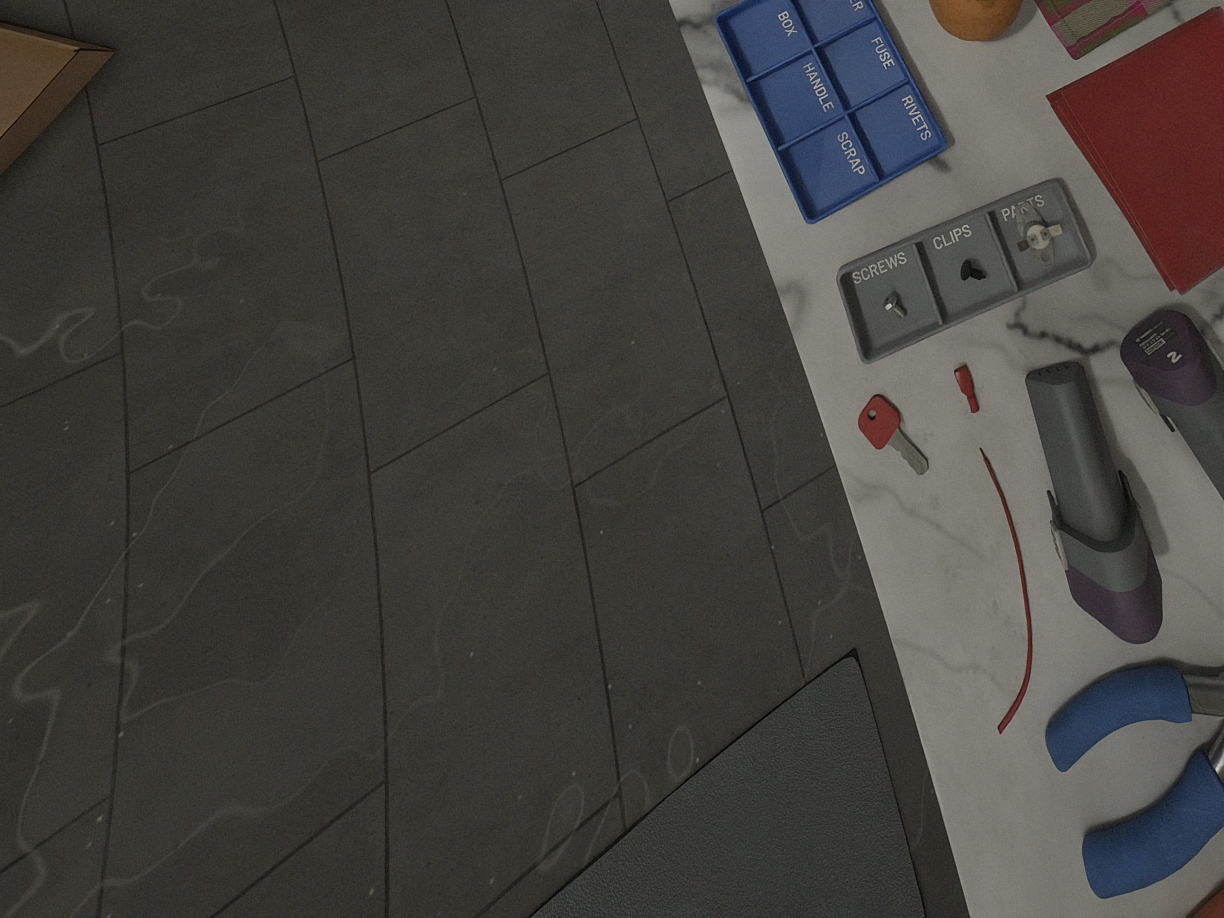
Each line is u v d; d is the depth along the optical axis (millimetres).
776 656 1080
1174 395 330
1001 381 371
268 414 1162
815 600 1096
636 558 1108
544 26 1328
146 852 1055
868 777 1047
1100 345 377
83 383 1179
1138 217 387
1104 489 325
